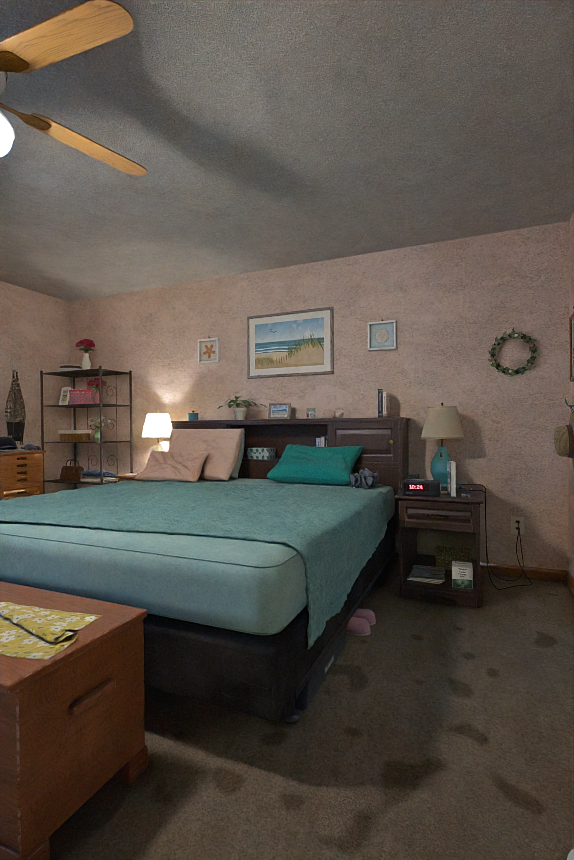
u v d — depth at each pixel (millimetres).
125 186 2534
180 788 1309
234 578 1356
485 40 1593
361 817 1207
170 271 3907
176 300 4264
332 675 1901
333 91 1829
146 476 3324
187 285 4211
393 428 3186
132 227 3050
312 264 3717
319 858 1093
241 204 2747
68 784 1130
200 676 1421
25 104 1891
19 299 4291
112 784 1325
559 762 1400
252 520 1859
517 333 3095
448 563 3016
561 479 3039
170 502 2323
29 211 2817
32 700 1039
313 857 1096
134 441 4495
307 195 2646
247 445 3963
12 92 1823
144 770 1379
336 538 1808
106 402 4632
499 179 2489
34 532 1763
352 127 2049
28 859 1025
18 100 1867
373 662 2004
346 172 2410
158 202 2716
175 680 1460
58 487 4687
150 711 1667
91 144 1689
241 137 2115
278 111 1943
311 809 1234
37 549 1694
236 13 1483
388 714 1640
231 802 1259
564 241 3008
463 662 1999
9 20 1502
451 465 2658
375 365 3525
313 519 1849
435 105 1913
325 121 2008
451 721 1599
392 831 1165
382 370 3504
